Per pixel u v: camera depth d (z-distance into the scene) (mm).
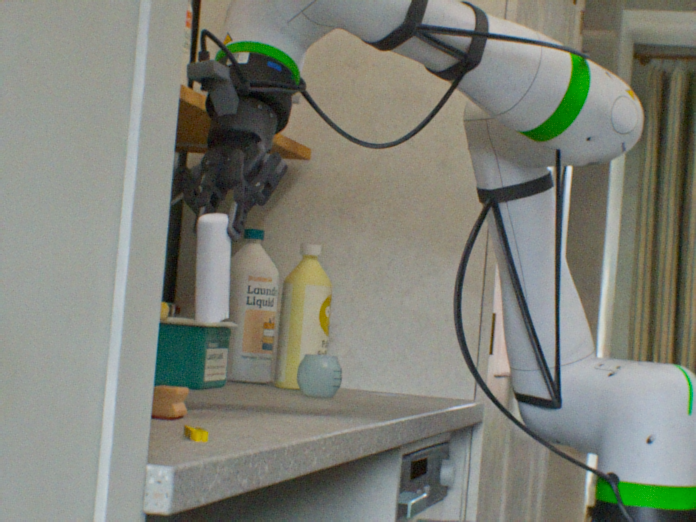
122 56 1154
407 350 2936
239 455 1416
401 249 2949
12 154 989
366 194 2968
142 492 1237
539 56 2000
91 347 1137
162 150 1225
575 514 6904
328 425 1879
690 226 7466
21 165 1003
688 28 7274
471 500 2898
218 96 1861
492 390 2982
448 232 2932
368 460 2290
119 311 1170
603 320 7125
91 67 1100
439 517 2847
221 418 1846
